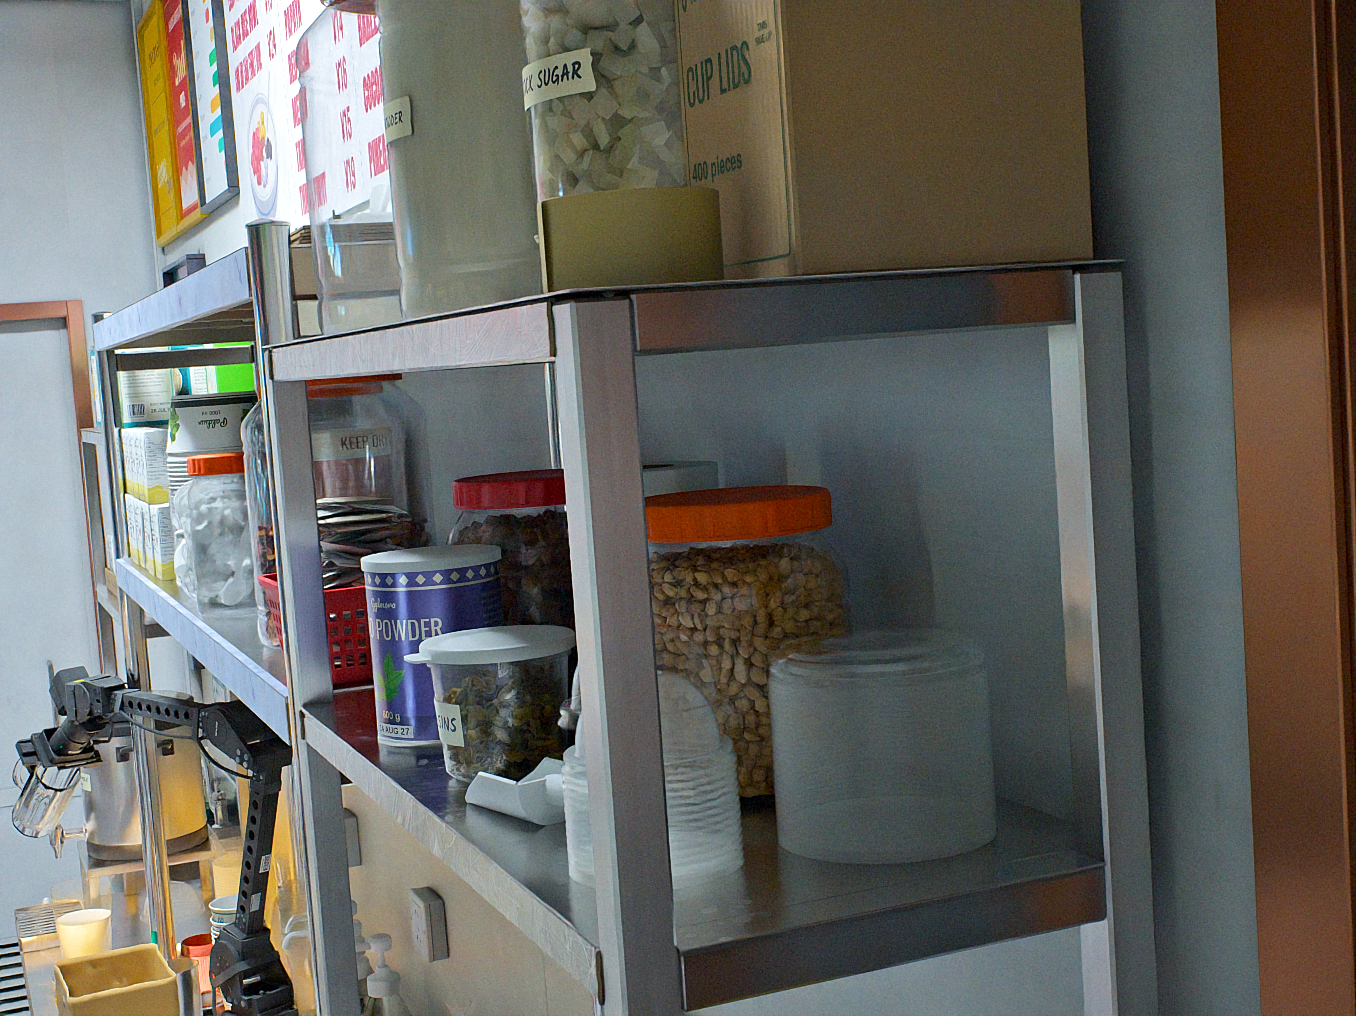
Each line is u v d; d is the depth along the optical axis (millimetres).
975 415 1111
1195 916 957
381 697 1382
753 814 1098
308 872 1636
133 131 4652
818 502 1139
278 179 3072
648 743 847
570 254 882
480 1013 2348
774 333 862
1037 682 1076
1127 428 941
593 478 830
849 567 1285
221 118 3473
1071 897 943
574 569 853
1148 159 933
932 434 1161
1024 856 970
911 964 1256
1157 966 992
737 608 1108
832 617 1142
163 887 3210
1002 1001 1148
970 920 920
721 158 960
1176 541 942
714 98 962
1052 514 1044
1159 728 970
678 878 975
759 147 912
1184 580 939
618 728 841
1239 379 873
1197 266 905
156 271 4638
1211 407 906
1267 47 833
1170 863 973
